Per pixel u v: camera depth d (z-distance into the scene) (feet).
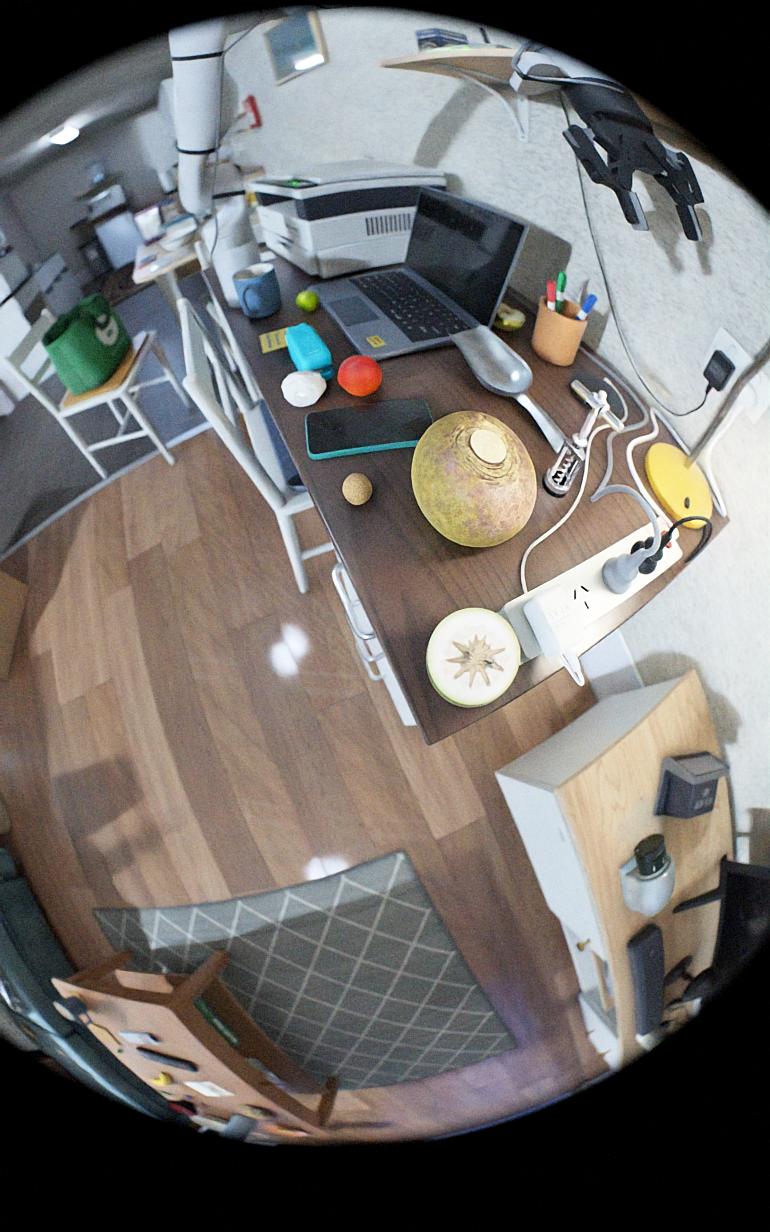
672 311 0.911
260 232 2.672
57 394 6.468
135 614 4.026
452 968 2.139
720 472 1.106
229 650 3.737
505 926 2.283
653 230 0.652
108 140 4.483
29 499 5.192
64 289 7.505
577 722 2.624
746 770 1.047
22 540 4.835
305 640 3.682
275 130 2.645
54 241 7.862
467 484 0.960
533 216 1.285
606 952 0.964
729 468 1.032
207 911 2.670
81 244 8.642
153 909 2.668
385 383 1.557
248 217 1.465
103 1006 1.057
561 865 1.626
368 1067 1.395
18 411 6.760
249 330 1.886
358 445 1.396
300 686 3.524
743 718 1.153
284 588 3.907
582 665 3.198
